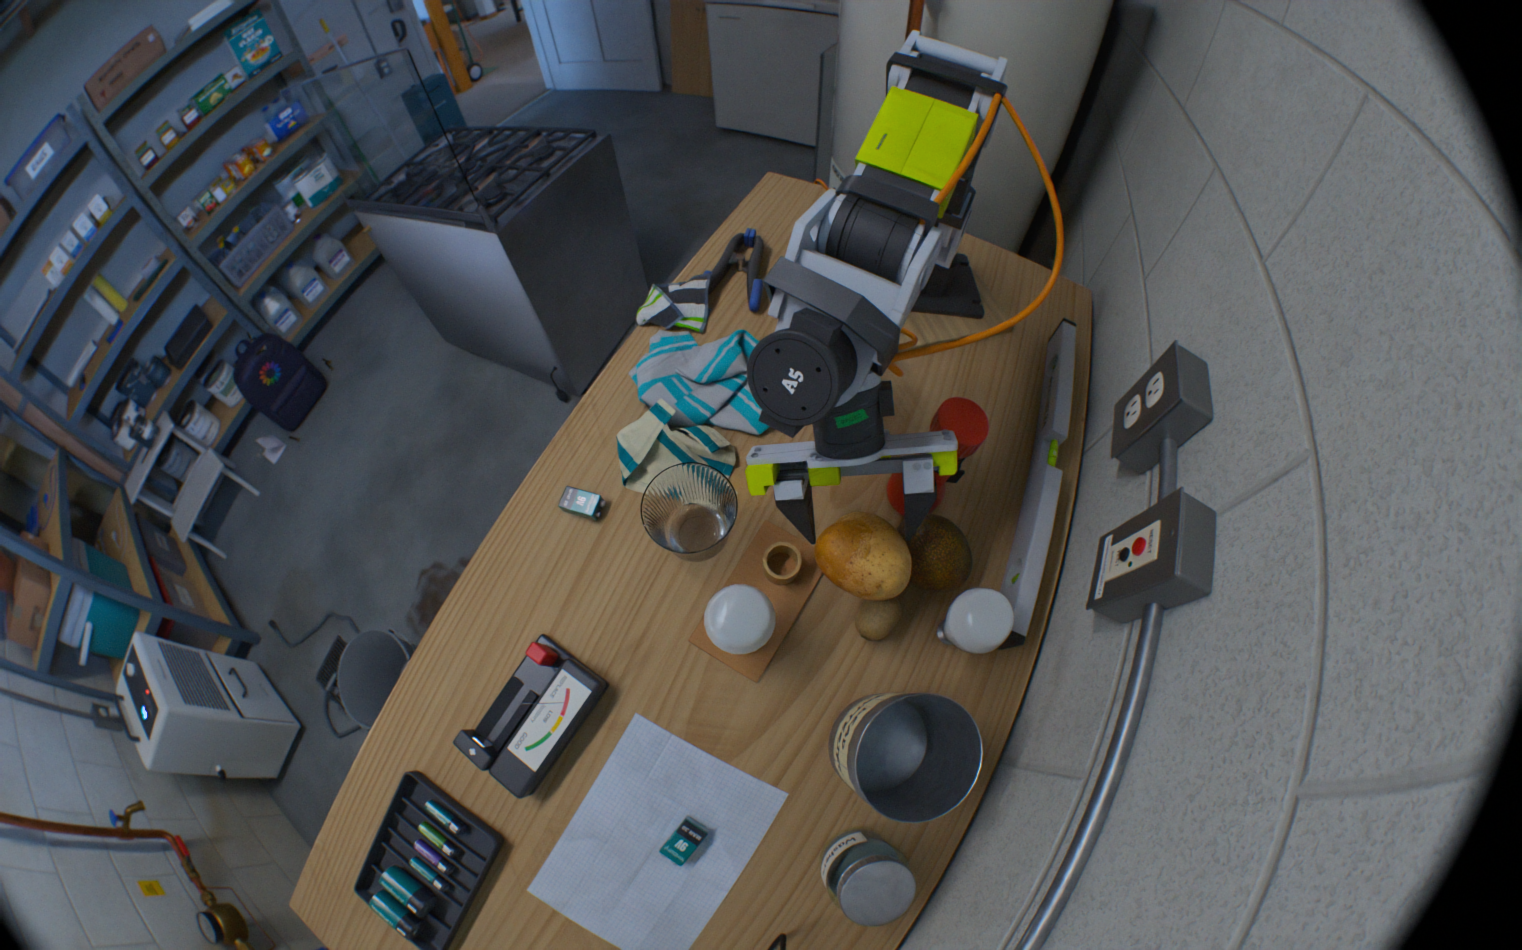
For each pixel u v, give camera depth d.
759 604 0.379
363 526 1.535
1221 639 0.196
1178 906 0.108
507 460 1.604
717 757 0.422
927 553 0.422
